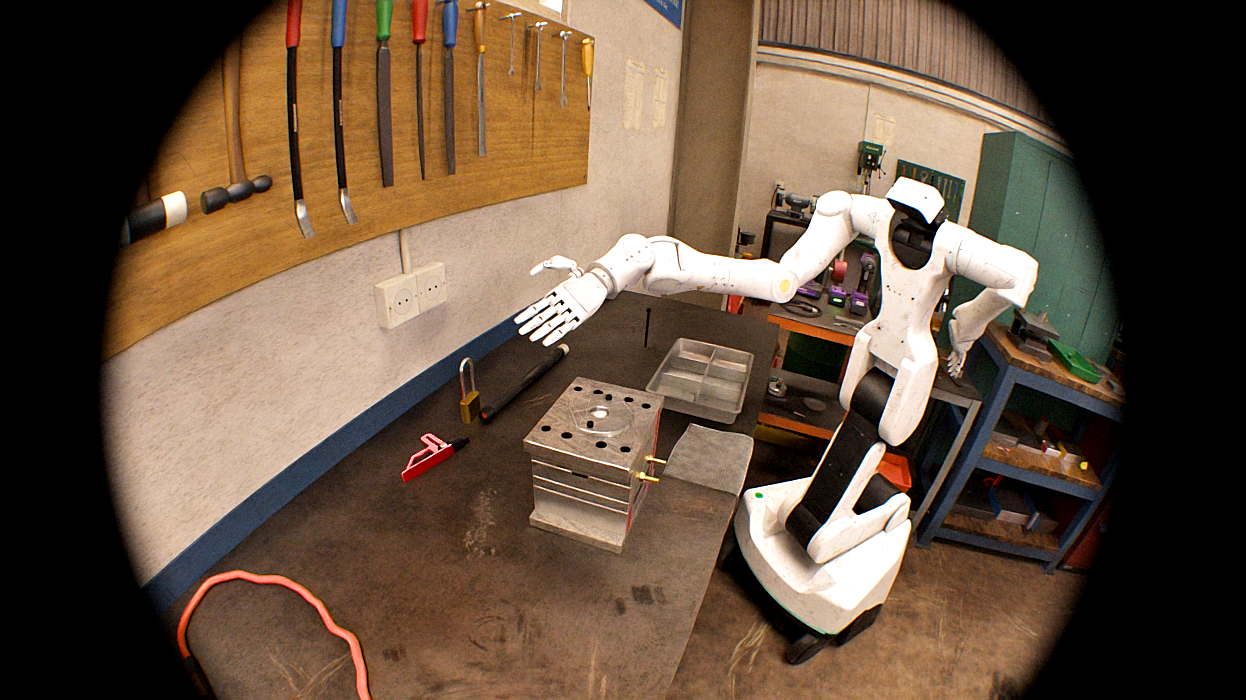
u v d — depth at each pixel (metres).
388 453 0.822
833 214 0.976
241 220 0.457
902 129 3.220
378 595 0.556
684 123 2.217
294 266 0.567
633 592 0.609
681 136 2.245
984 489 1.708
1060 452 1.345
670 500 0.774
